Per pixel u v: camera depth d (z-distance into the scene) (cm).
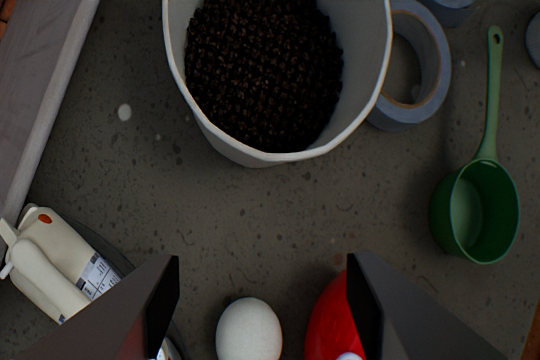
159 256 13.1
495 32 37.1
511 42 41.3
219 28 47.5
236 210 49.2
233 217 49.2
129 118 53.8
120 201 53.0
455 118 42.8
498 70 36.6
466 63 42.9
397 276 9.2
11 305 55.3
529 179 39.3
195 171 51.0
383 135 45.3
